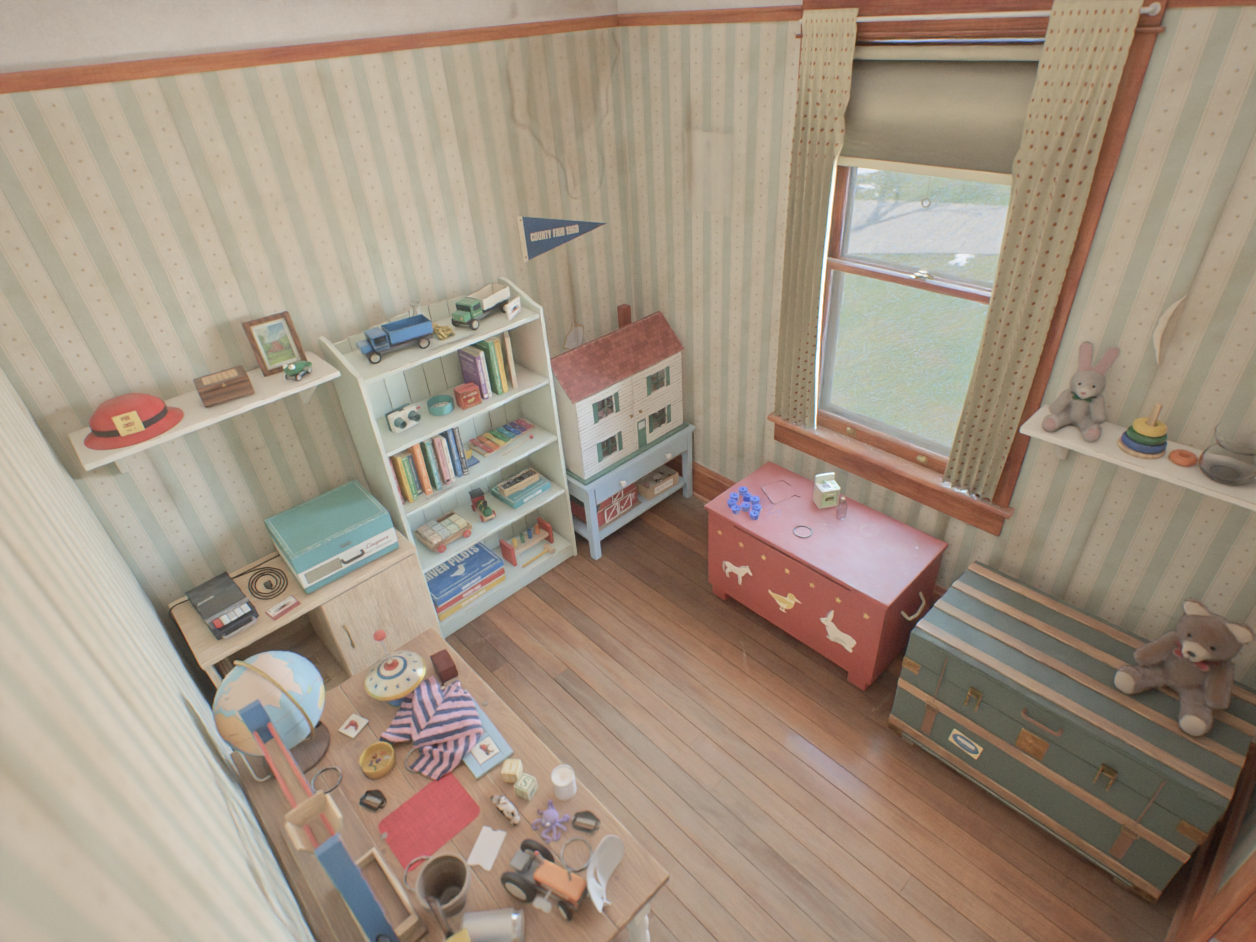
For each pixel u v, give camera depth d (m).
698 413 3.585
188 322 2.210
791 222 2.619
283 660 1.702
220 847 0.988
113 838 0.541
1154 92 1.742
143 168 1.986
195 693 2.082
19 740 0.465
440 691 1.941
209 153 2.080
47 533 1.076
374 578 2.548
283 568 2.578
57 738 0.547
